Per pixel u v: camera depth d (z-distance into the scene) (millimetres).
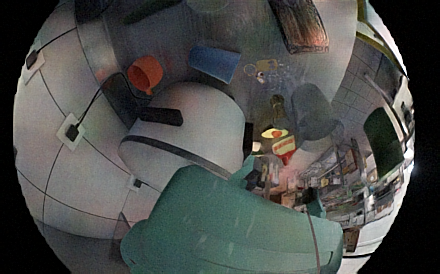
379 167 459
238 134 294
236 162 260
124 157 213
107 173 354
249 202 71
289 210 72
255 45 214
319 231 56
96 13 123
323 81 214
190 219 54
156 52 270
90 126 276
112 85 315
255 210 68
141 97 423
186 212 57
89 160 274
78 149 230
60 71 118
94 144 297
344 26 84
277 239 53
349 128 1081
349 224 1550
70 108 189
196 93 278
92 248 126
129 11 165
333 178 1883
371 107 667
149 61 263
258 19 167
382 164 404
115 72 311
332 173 1655
